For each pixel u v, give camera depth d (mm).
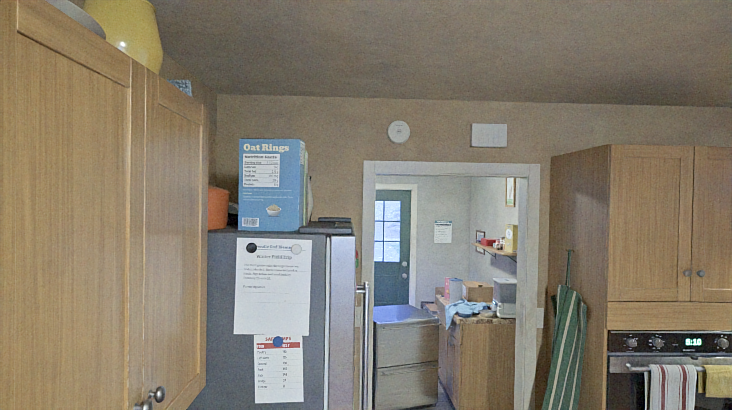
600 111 2673
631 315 2062
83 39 690
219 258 1345
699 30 1538
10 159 545
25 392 587
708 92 2359
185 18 1511
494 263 4803
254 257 1348
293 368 1357
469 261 5801
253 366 1354
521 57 1851
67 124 665
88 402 731
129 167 843
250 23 1544
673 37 1605
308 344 1359
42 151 612
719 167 2074
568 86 2288
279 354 1355
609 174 2059
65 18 646
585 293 2246
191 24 1562
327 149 2616
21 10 560
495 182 4815
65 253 665
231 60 1957
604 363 2082
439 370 4685
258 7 1415
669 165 2065
